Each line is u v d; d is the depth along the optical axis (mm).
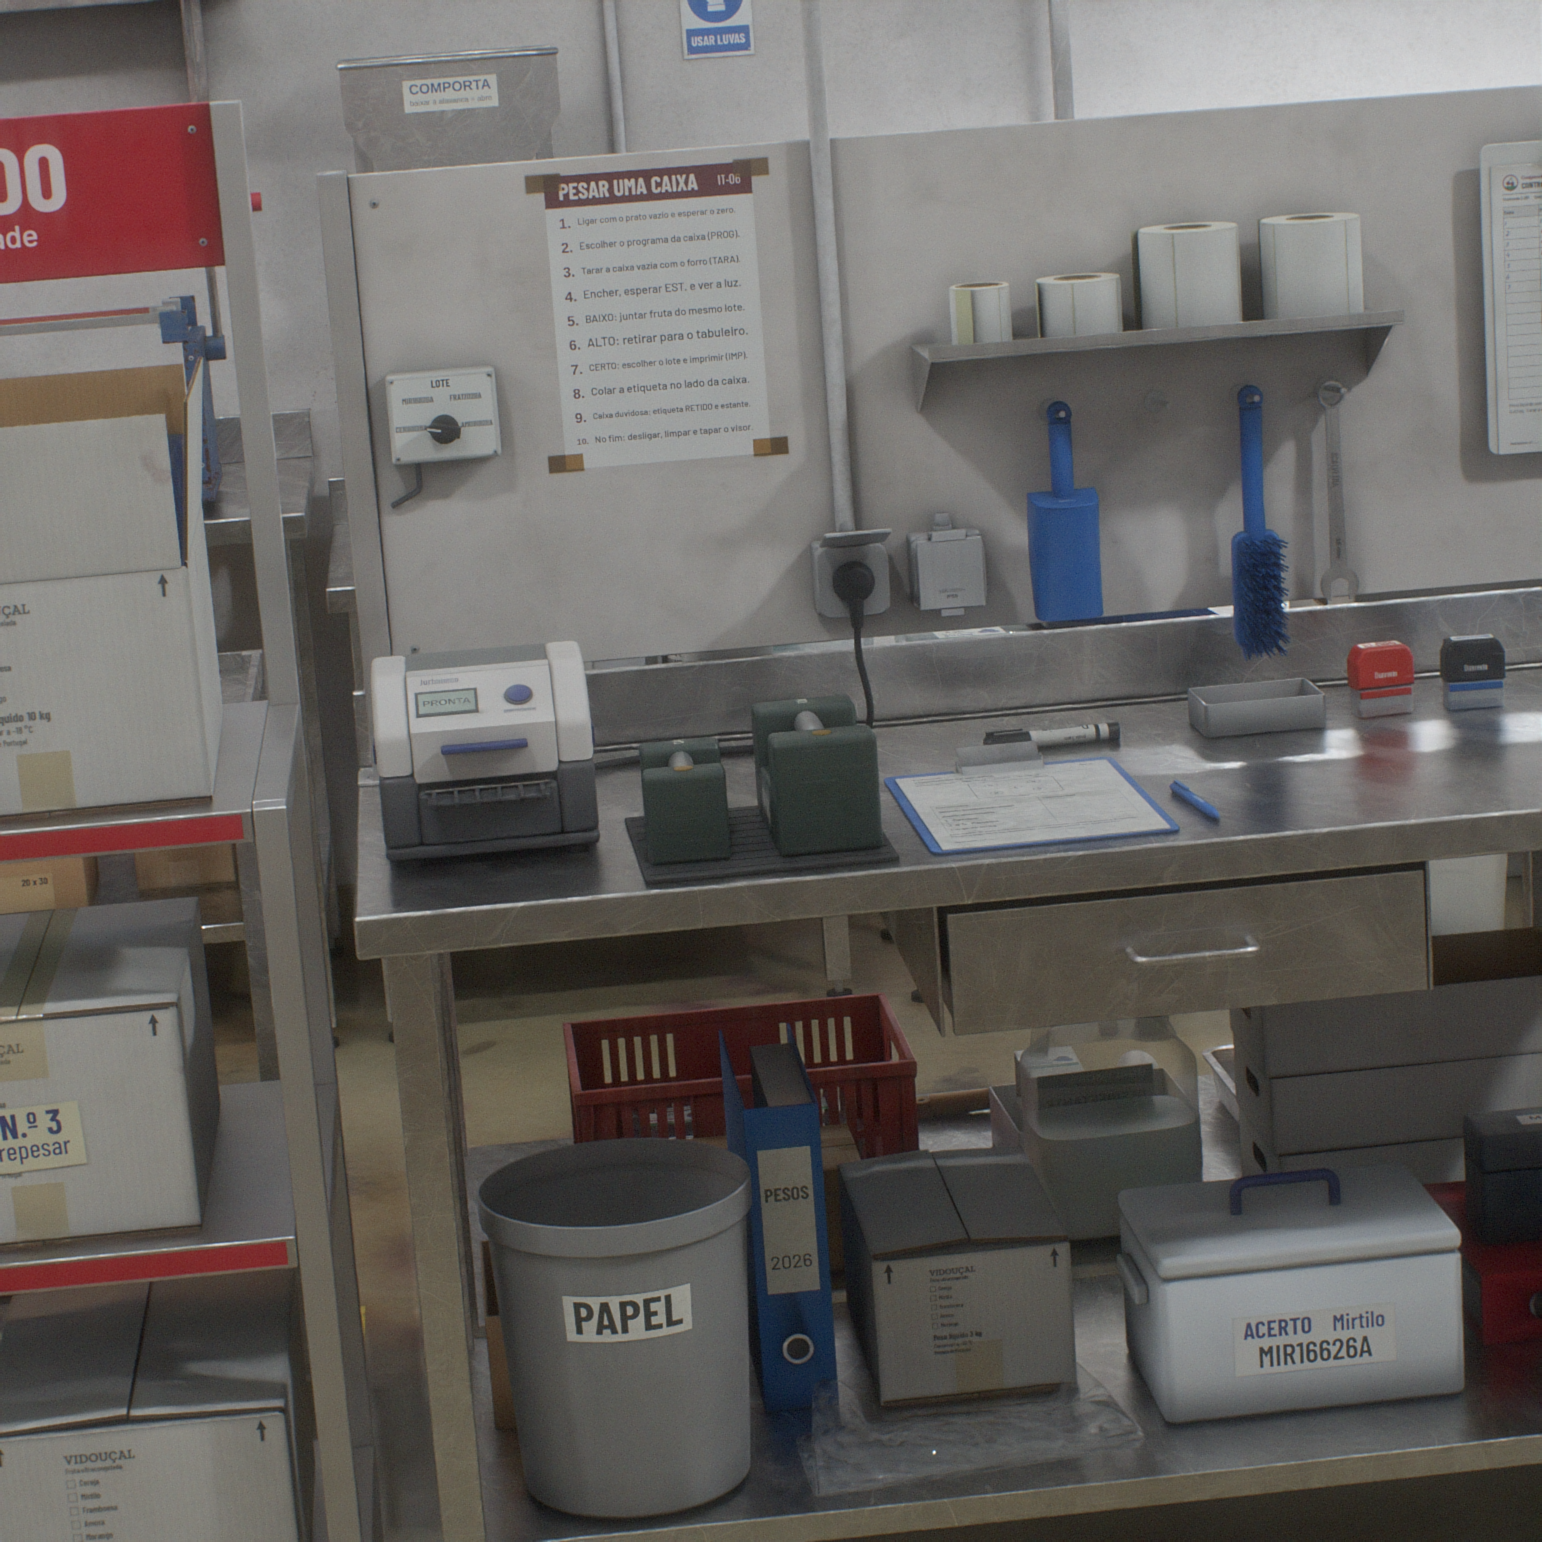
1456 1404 3707
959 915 3440
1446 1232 3692
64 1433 3529
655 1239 3496
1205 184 3890
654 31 6413
